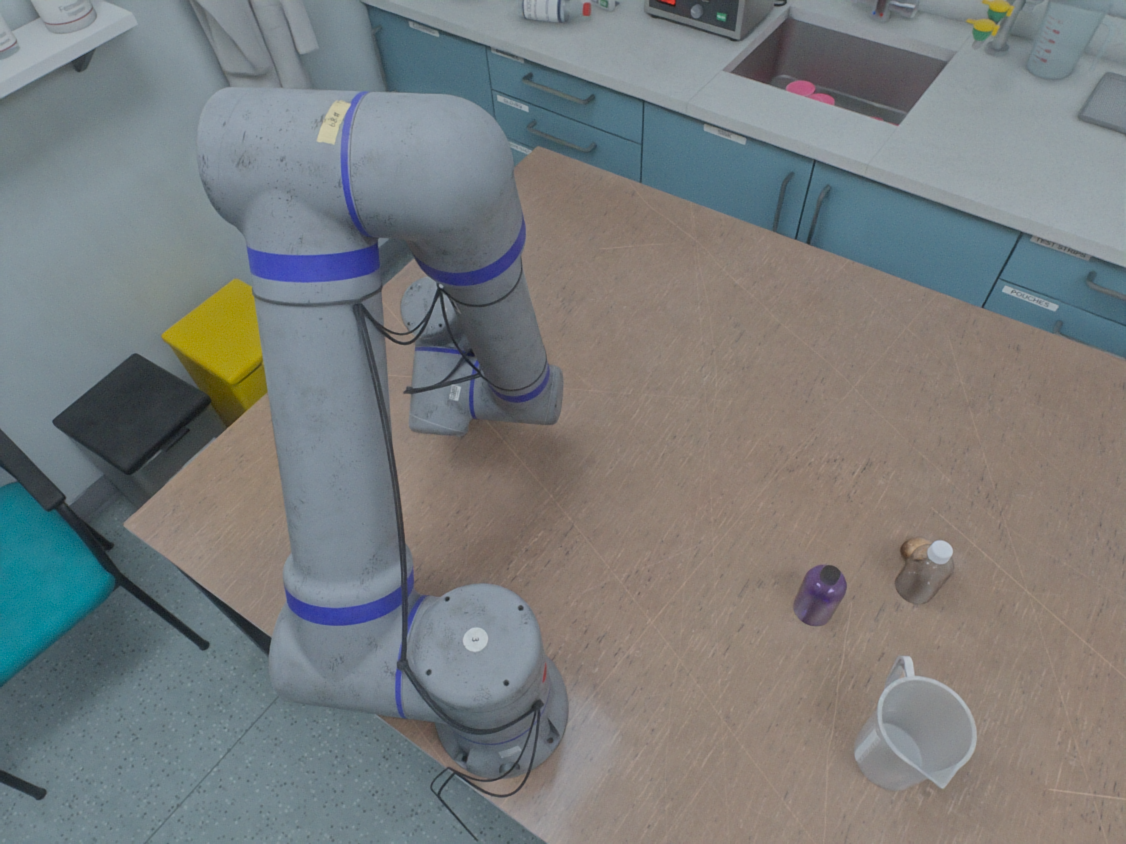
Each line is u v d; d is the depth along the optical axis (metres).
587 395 1.517
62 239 1.865
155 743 1.919
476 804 1.802
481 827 1.774
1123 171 1.593
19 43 1.558
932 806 1.073
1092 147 1.642
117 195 1.925
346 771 1.858
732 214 1.986
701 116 1.814
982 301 1.733
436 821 1.786
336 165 0.703
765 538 1.321
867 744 1.046
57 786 1.872
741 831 1.068
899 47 1.950
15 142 1.689
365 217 0.732
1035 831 1.050
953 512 1.331
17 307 1.853
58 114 1.732
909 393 1.481
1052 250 1.561
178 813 1.823
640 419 1.478
